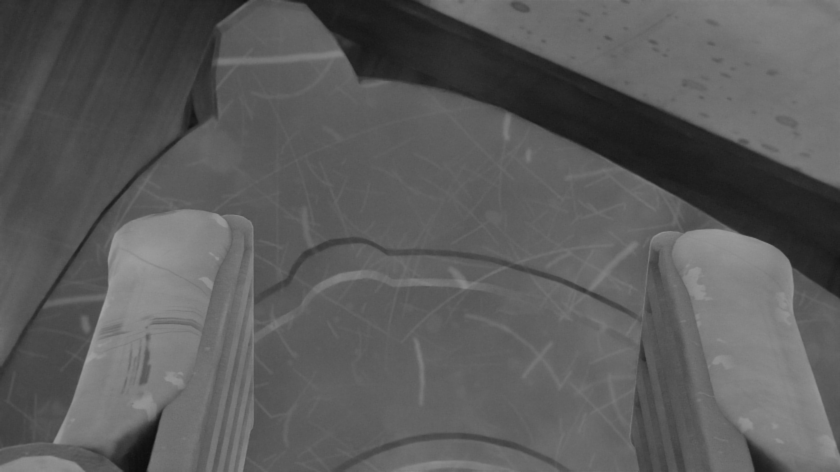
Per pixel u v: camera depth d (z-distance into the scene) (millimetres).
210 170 596
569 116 1079
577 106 1058
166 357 179
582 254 616
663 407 192
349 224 604
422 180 610
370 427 596
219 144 598
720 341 185
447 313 606
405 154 609
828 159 1013
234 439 194
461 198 611
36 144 1059
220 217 201
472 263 608
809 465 171
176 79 1078
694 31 920
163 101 1075
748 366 182
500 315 609
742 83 959
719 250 198
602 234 618
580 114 1069
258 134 602
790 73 925
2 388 576
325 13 1069
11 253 1048
